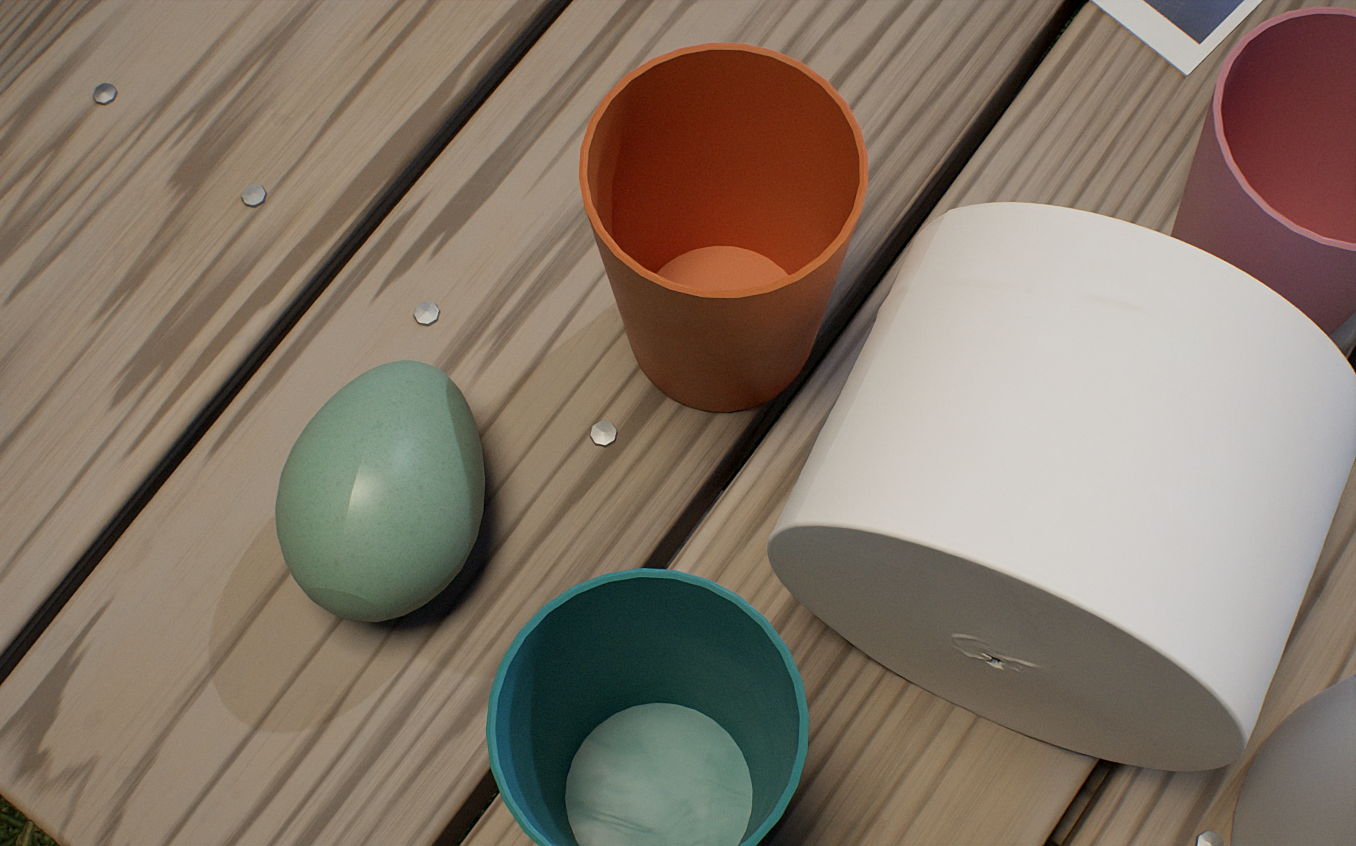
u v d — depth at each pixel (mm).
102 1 629
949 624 468
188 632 549
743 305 474
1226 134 537
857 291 598
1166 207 590
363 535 500
